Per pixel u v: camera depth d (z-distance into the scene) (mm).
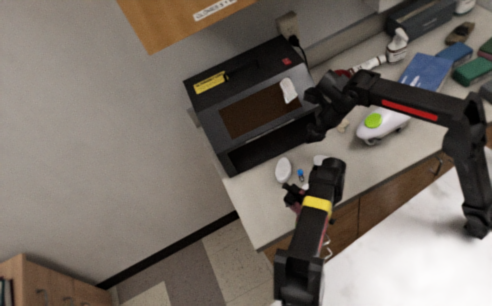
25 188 1309
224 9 770
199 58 1215
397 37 1268
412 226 985
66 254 1709
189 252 2115
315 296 583
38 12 908
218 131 1105
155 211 1760
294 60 1121
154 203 1709
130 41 1068
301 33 1324
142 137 1368
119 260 1954
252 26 1211
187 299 1957
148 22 720
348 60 1426
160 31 745
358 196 1108
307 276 607
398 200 1403
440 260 919
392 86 755
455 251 922
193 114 1368
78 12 948
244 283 1926
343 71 1276
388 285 917
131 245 1894
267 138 1291
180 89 1277
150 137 1386
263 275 1924
